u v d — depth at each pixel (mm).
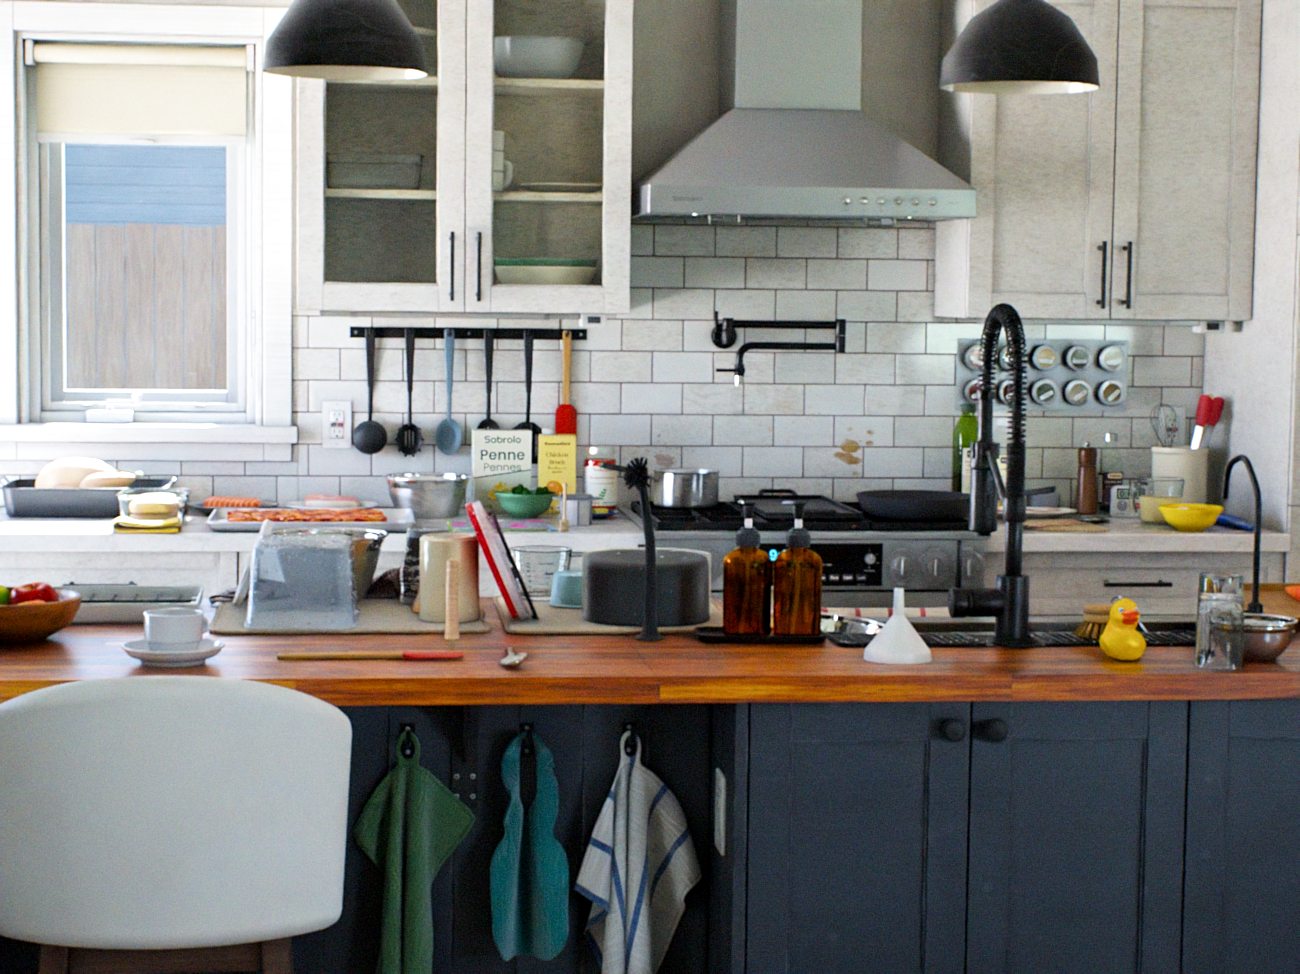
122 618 3914
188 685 3134
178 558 5427
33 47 5907
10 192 5890
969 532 5569
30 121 5966
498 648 3695
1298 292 5645
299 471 6030
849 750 3515
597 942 3728
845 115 5831
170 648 3488
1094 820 3565
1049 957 3574
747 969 3517
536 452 6092
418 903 3619
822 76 5833
